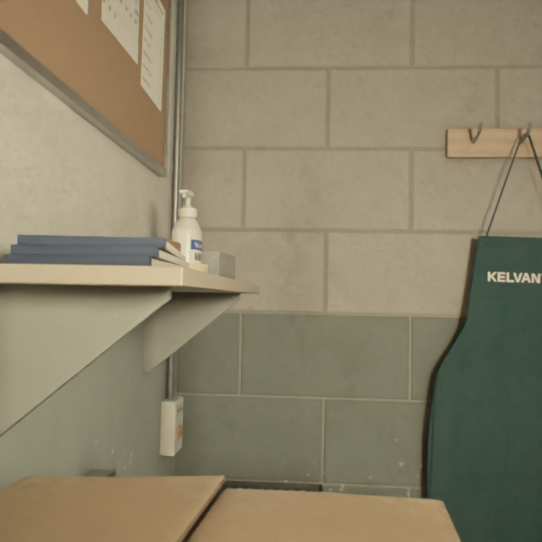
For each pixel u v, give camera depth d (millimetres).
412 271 1586
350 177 1611
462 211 1585
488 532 1490
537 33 1596
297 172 1622
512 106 1590
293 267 1608
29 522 379
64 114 890
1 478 726
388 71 1619
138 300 688
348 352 1586
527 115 1586
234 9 1659
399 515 412
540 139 1562
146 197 1318
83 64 925
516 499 1476
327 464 1573
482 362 1508
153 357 1309
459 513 1489
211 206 1634
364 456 1568
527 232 1573
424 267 1584
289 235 1614
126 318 687
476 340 1509
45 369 691
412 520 404
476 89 1599
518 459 1480
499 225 1576
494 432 1499
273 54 1644
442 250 1583
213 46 1658
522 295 1507
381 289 1589
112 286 691
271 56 1644
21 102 762
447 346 1568
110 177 1090
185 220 1156
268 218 1621
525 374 1491
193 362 1613
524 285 1509
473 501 1490
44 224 831
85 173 974
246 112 1641
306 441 1581
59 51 840
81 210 960
